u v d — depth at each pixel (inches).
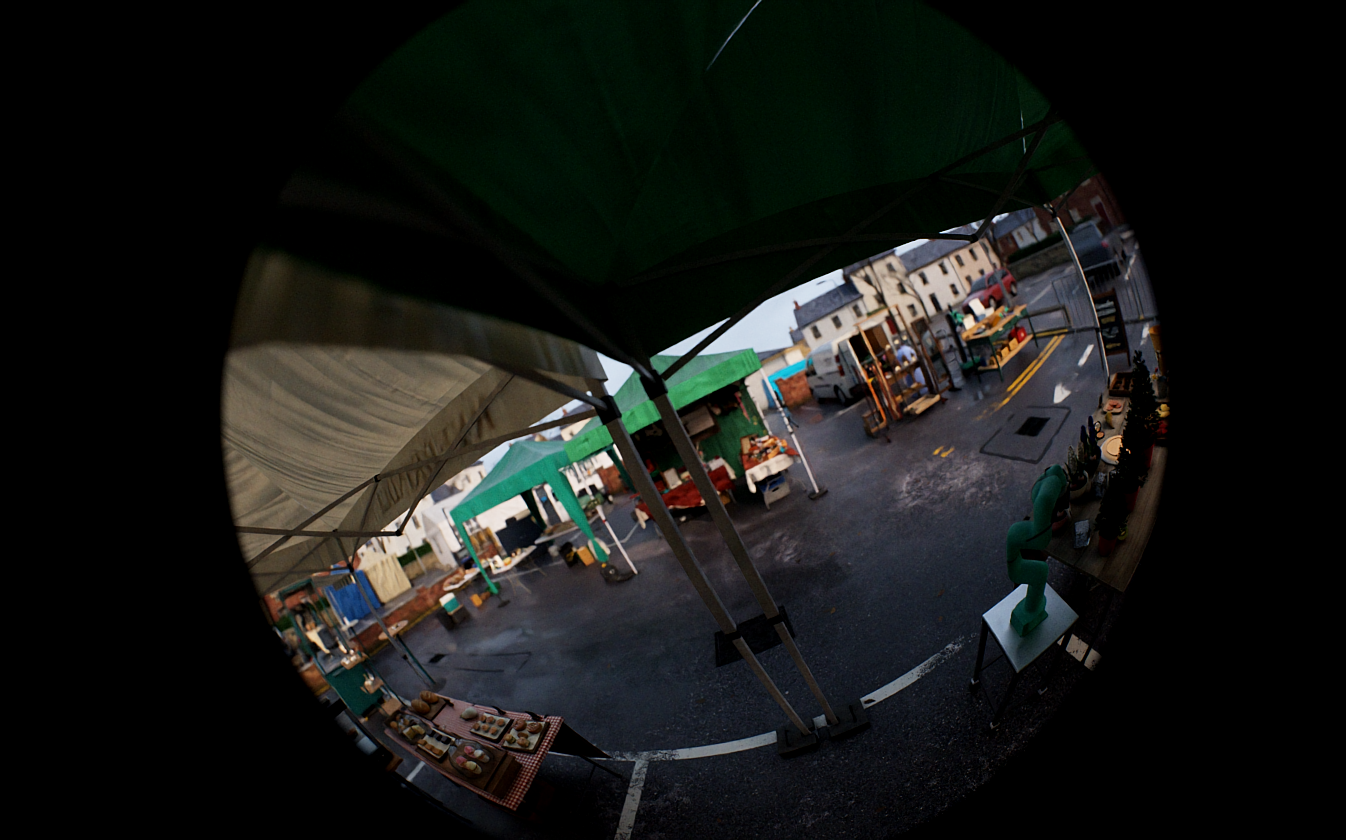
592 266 33.77
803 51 15.00
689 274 39.54
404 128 5.48
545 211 20.98
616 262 37.04
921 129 24.03
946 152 28.51
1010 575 21.37
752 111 22.73
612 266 37.33
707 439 297.50
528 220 20.38
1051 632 12.15
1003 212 33.77
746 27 12.63
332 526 48.09
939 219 36.02
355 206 3.46
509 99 9.07
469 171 11.99
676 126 23.36
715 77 18.50
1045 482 19.33
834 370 339.71
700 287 39.51
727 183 31.44
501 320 13.81
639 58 11.86
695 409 295.08
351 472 37.50
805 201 37.46
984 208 34.52
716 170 29.31
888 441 187.05
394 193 6.40
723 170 29.54
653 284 39.92
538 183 17.71
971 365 194.74
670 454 301.24
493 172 13.60
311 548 35.02
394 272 6.89
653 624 120.70
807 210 37.99
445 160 9.77
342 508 44.88
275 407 14.50
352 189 3.10
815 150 28.50
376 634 138.12
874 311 210.76
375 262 5.82
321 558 37.86
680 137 24.61
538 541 272.00
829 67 16.67
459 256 11.39
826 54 14.95
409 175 5.38
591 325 22.05
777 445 191.83
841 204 37.52
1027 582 18.54
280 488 23.20
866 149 28.74
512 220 18.99
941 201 35.71
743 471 296.59
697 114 22.39
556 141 15.17
